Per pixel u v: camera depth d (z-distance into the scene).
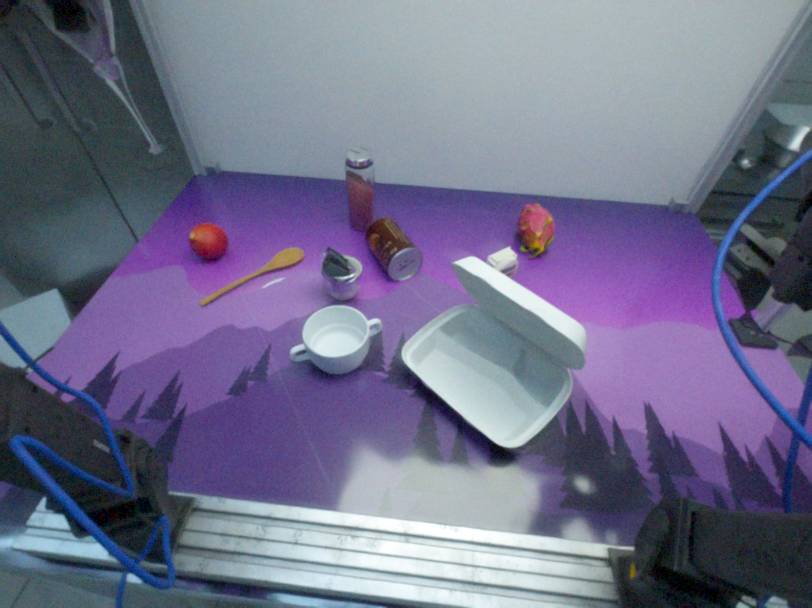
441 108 0.913
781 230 1.195
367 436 0.607
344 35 0.828
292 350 0.644
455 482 0.566
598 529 0.531
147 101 1.051
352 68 0.871
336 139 0.991
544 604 0.443
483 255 0.884
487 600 0.445
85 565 0.492
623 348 0.727
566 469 0.582
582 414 0.639
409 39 0.821
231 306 0.771
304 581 0.452
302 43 0.846
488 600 0.445
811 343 0.376
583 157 0.960
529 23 0.781
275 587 0.474
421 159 1.006
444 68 0.853
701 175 0.952
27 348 1.468
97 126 1.121
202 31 0.849
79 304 1.910
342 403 0.642
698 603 0.381
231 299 0.782
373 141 0.985
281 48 0.857
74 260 1.544
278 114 0.961
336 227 0.937
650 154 0.939
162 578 0.485
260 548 0.472
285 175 1.158
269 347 0.710
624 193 1.016
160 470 0.439
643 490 0.565
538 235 0.853
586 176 0.994
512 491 0.560
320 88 0.908
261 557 0.472
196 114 0.981
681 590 0.386
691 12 0.744
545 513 0.542
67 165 1.229
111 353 0.694
